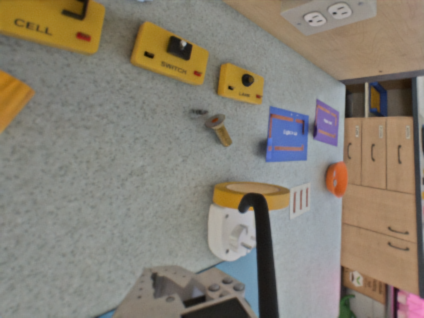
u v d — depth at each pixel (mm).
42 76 202
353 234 1638
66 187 210
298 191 509
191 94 315
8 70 186
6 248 180
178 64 285
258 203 58
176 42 277
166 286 155
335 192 641
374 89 1986
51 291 199
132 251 249
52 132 205
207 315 93
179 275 158
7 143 184
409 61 539
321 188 597
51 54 207
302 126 538
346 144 1809
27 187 191
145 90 268
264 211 56
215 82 349
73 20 208
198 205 314
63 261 206
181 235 293
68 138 213
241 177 379
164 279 157
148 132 268
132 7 262
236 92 359
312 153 570
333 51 520
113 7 247
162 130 281
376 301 1966
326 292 587
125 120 250
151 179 268
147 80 271
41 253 195
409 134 1551
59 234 204
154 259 266
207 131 332
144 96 267
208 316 93
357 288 1947
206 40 340
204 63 316
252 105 410
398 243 1462
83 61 225
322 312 565
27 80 194
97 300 223
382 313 1922
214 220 312
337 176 673
